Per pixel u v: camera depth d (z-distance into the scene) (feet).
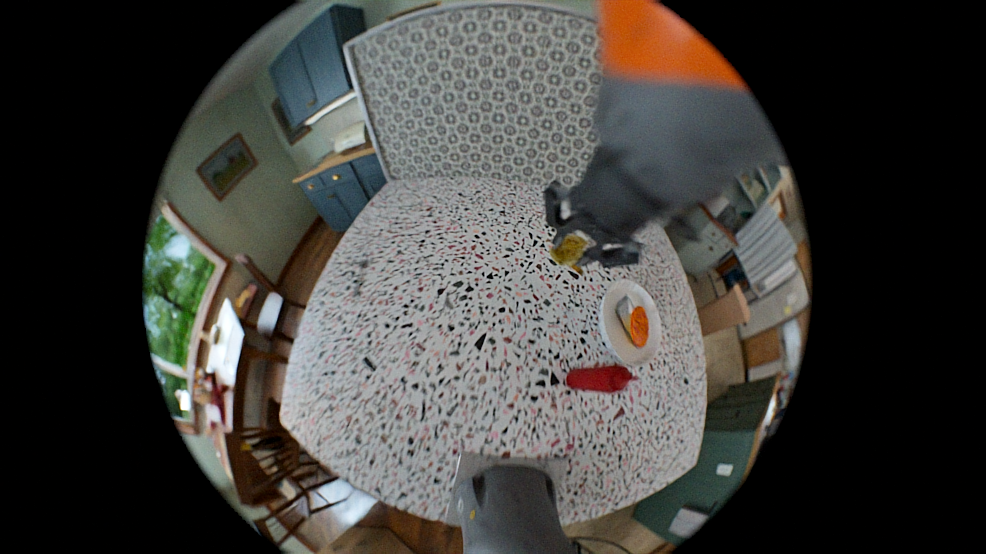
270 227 3.473
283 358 1.911
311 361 1.134
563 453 0.781
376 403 1.022
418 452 0.835
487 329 1.337
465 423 0.979
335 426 0.847
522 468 0.700
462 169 2.367
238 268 2.227
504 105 1.361
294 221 4.673
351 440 0.807
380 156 2.109
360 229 1.994
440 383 1.136
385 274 1.613
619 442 0.718
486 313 1.401
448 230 1.860
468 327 1.349
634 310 1.161
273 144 2.122
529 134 1.662
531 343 1.266
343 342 1.265
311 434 0.732
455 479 0.691
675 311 1.241
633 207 0.254
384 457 0.774
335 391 1.024
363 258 1.697
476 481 0.664
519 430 0.932
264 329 1.985
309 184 2.940
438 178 2.492
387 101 1.298
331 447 0.718
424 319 1.386
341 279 1.608
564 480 0.634
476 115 1.540
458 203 2.101
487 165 2.241
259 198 2.562
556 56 0.628
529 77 0.959
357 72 0.767
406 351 1.254
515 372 1.164
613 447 0.708
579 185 0.392
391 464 0.747
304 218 5.209
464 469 0.743
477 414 1.014
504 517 0.301
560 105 1.181
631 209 0.262
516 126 1.599
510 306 1.423
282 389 2.430
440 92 1.254
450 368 1.194
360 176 3.008
